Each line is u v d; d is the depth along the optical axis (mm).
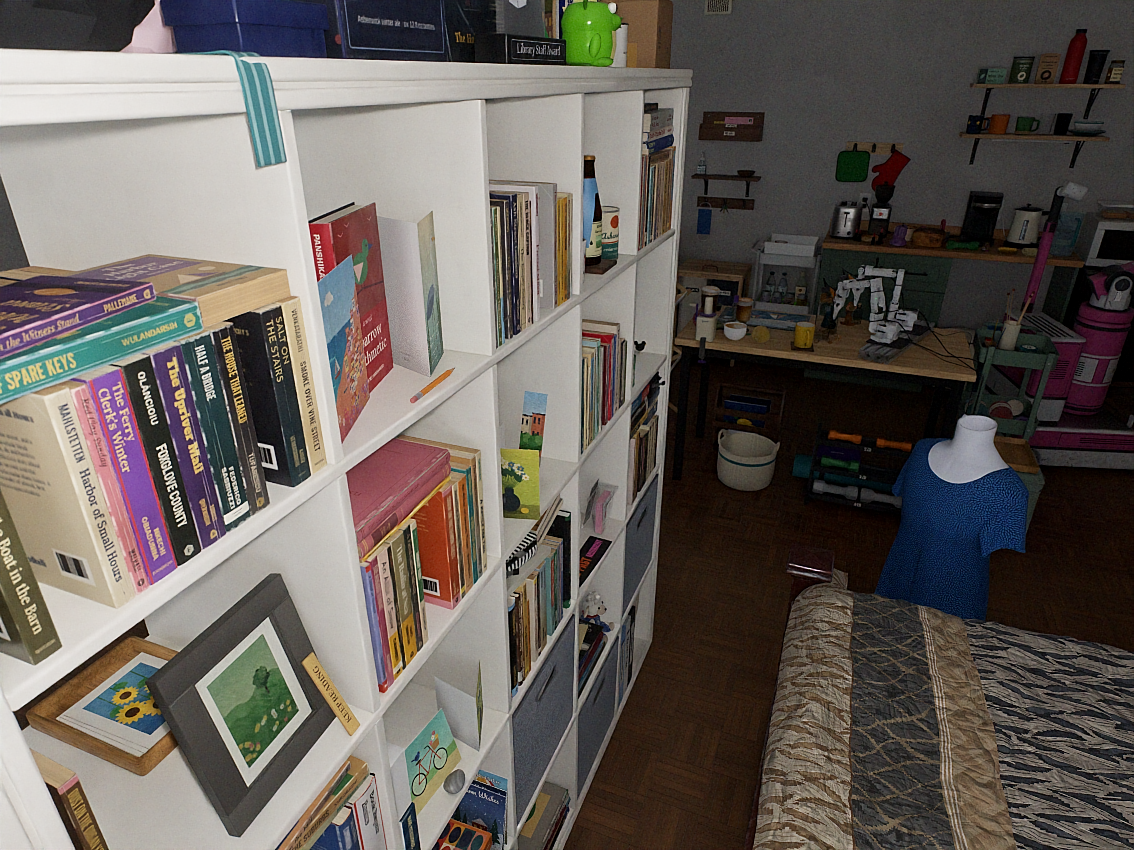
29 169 742
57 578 564
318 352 698
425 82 780
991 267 4585
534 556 1409
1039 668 1607
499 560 1194
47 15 455
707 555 3054
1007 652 1646
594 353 1495
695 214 5137
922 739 1435
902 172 4556
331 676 906
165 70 495
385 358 970
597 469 1901
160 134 660
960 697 1524
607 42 1294
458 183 952
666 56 1685
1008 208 4424
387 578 896
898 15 4241
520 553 1331
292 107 607
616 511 1932
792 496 3482
